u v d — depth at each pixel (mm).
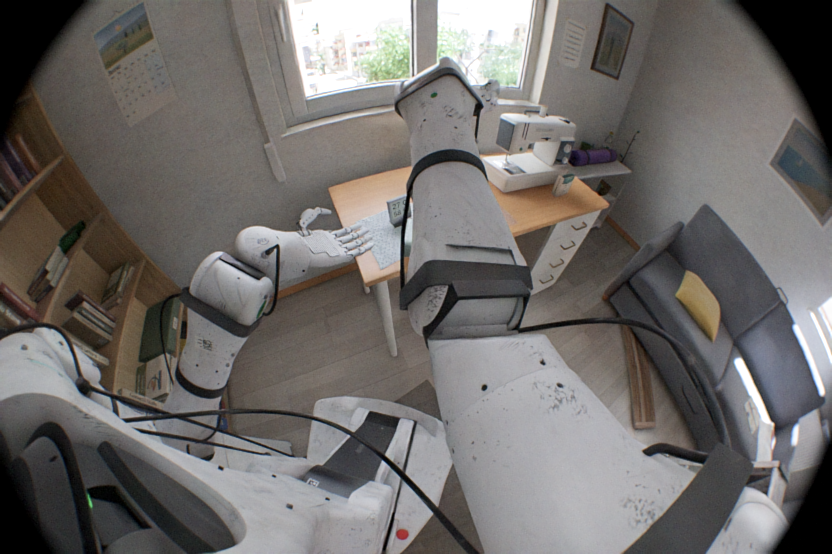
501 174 872
